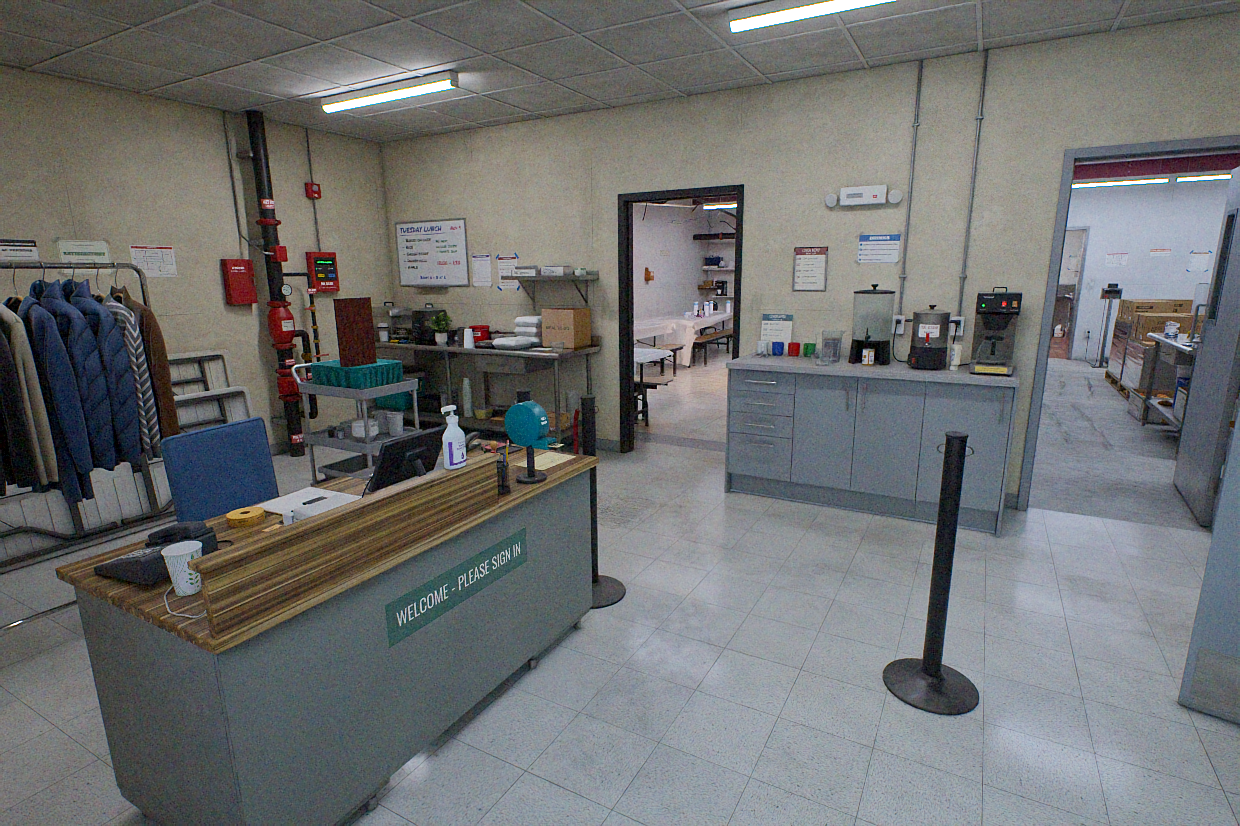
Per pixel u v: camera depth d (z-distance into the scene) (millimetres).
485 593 2103
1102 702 2246
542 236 5390
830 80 4091
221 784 1462
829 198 4168
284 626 1479
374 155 6029
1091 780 1904
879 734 2102
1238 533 2039
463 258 5845
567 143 5101
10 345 2310
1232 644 2094
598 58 3740
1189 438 4216
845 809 1811
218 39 3376
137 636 1528
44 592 3116
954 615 2820
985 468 3592
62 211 4057
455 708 2030
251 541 1384
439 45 3500
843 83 4058
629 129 4822
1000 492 3579
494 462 2028
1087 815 1783
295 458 5361
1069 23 3283
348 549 1575
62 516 3549
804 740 2079
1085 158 3577
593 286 5244
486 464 1996
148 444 2705
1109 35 3398
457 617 1995
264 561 1387
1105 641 2612
